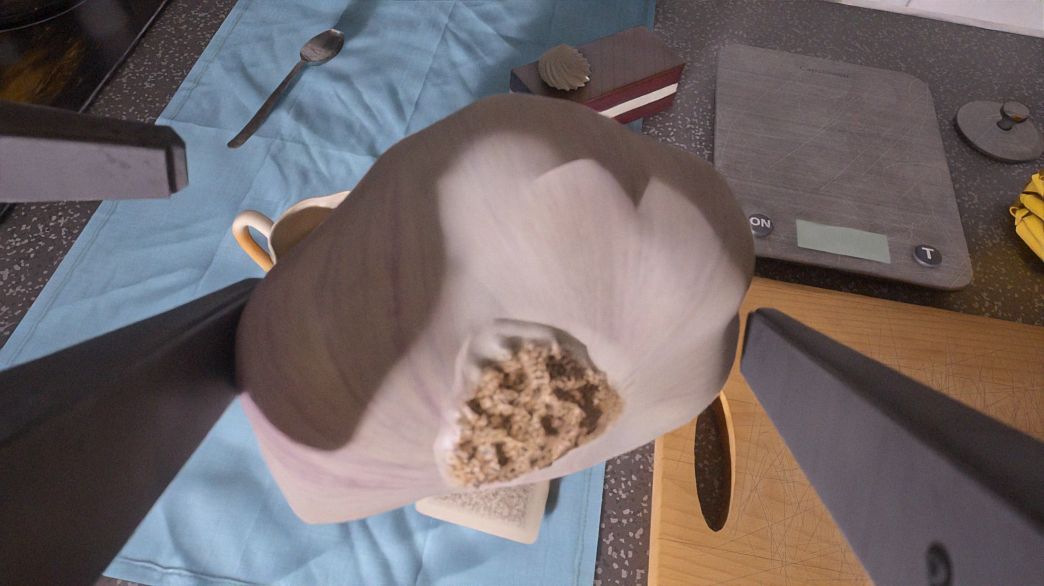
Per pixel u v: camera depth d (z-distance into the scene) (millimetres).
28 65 547
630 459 413
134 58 570
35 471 54
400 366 83
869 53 647
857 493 73
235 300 97
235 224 380
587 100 519
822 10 679
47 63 550
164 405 75
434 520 383
